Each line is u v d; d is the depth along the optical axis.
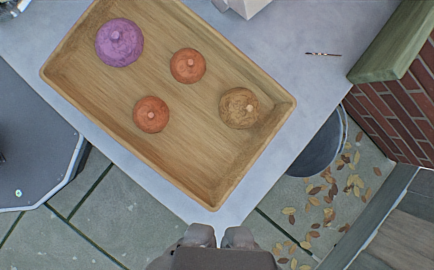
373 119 1.244
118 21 0.329
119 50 0.327
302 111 0.421
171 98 0.383
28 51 0.353
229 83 0.395
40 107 0.906
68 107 0.367
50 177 0.924
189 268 0.092
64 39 0.324
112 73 0.369
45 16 0.354
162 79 0.380
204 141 0.394
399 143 1.229
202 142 0.393
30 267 1.164
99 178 1.208
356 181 1.400
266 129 0.387
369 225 1.316
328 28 0.421
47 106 0.910
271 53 0.409
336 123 1.123
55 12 0.356
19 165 0.902
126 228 1.232
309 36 0.417
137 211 1.237
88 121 0.373
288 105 0.381
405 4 0.418
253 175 0.414
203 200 0.365
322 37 0.420
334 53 0.425
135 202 1.233
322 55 0.422
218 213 0.408
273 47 0.409
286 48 0.412
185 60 0.344
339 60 0.427
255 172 0.414
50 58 0.323
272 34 0.407
